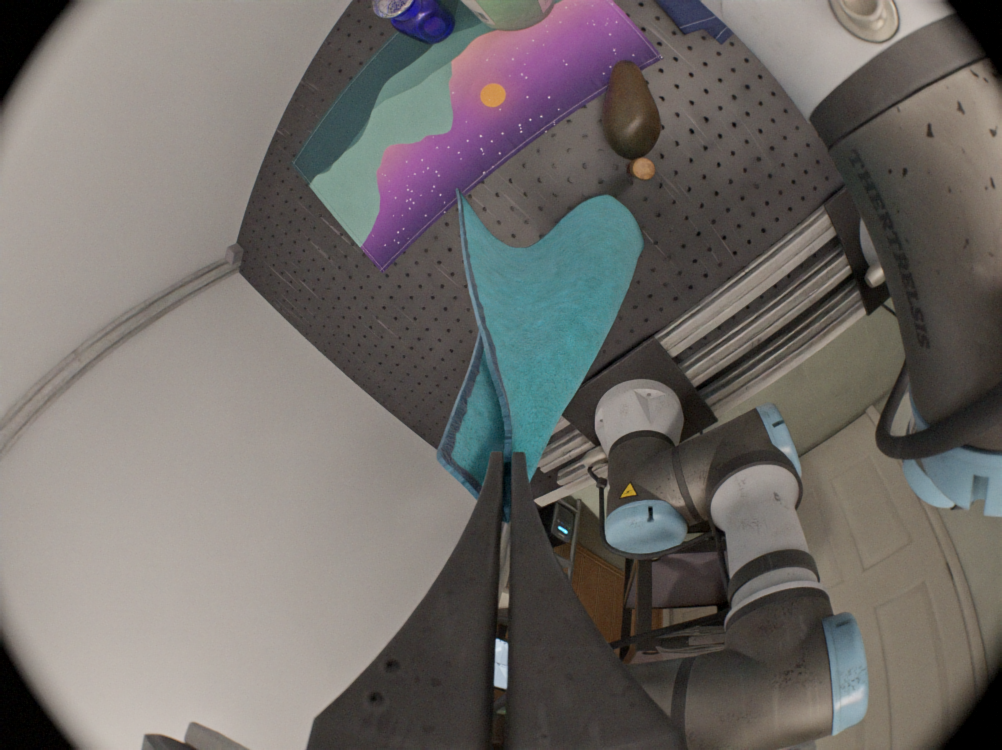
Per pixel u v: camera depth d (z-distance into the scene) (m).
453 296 0.491
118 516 0.228
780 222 0.325
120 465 0.260
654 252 0.394
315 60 0.315
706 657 0.138
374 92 0.340
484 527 0.071
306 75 0.329
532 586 0.056
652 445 0.378
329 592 0.395
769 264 0.333
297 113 0.365
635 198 0.364
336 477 0.510
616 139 0.287
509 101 0.328
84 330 0.240
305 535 0.421
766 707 0.083
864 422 1.243
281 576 0.362
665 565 1.184
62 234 0.136
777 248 0.333
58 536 0.137
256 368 0.499
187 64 0.157
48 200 0.095
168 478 0.311
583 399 0.495
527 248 0.336
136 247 0.276
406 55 0.306
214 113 0.252
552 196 0.386
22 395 0.135
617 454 0.397
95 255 0.206
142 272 0.316
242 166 0.381
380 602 0.436
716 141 0.299
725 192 0.329
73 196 0.128
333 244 0.481
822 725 0.056
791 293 0.348
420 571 0.513
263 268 0.535
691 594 1.314
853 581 0.838
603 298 0.186
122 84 0.102
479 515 0.074
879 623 0.599
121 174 0.180
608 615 2.140
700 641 0.787
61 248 0.144
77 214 0.146
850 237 0.271
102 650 0.111
